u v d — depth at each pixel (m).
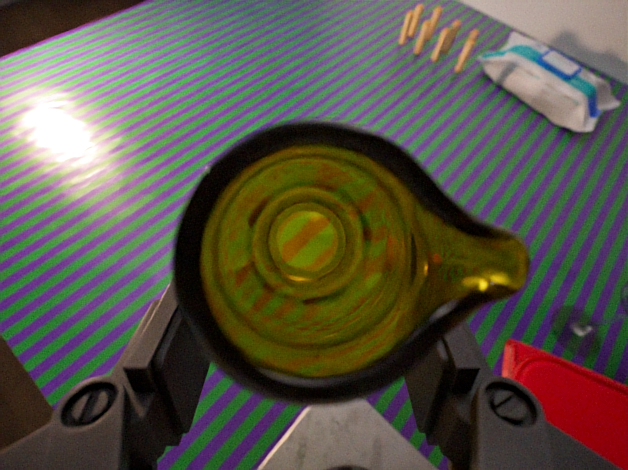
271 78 0.745
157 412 0.073
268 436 0.416
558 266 0.572
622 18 0.783
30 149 0.596
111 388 0.069
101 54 0.736
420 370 0.086
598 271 0.574
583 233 0.611
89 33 0.767
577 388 0.445
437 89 0.777
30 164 0.580
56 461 0.056
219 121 0.668
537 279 0.556
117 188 0.572
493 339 0.500
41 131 0.618
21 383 1.123
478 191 0.638
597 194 0.660
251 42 0.803
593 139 0.739
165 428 0.077
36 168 0.577
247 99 0.706
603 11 0.797
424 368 0.083
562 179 0.672
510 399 0.068
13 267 0.491
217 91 0.710
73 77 0.693
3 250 0.502
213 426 0.416
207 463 0.397
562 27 0.866
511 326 0.512
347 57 0.807
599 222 0.626
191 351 0.088
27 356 0.436
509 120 0.745
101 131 0.630
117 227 0.536
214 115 0.675
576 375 0.454
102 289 0.486
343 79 0.765
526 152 0.701
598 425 0.426
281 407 0.432
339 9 0.908
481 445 0.059
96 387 0.069
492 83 0.806
